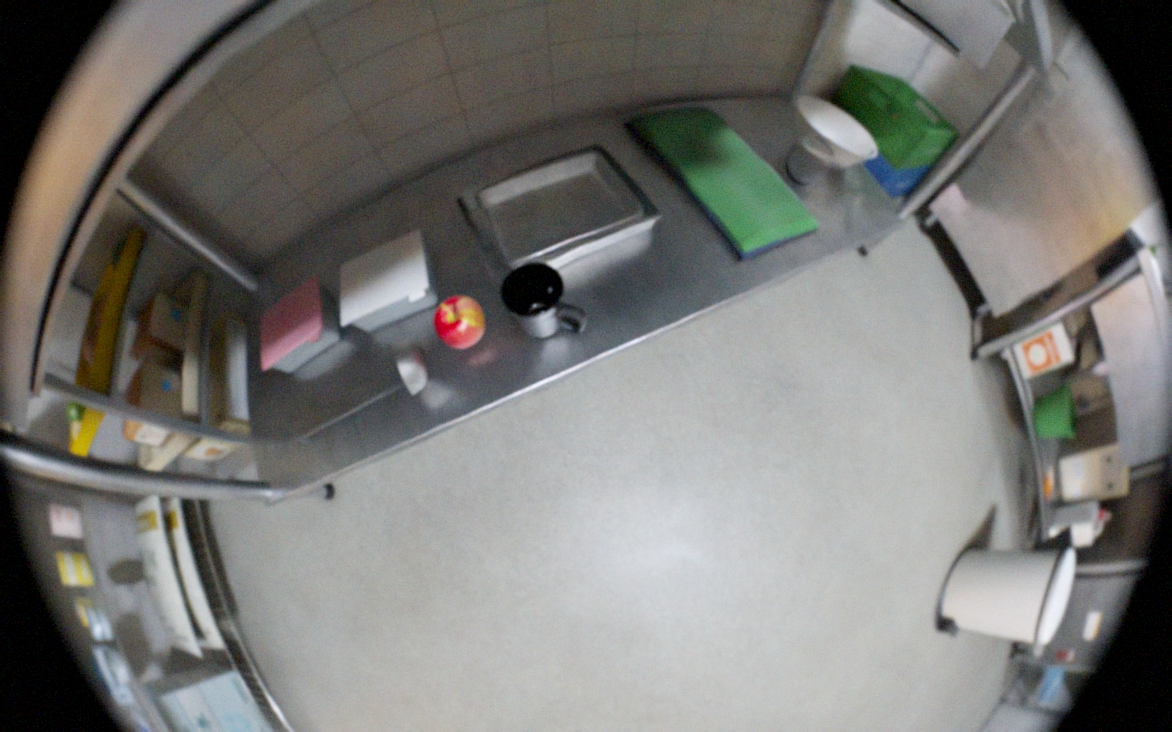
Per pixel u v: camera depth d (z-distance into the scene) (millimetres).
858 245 597
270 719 329
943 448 625
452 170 627
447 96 504
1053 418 364
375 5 264
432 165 642
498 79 518
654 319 518
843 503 604
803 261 557
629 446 656
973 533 528
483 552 591
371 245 571
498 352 503
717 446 653
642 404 681
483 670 505
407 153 580
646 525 609
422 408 477
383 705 444
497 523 609
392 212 596
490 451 652
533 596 565
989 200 491
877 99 765
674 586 569
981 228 569
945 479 597
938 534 549
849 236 584
